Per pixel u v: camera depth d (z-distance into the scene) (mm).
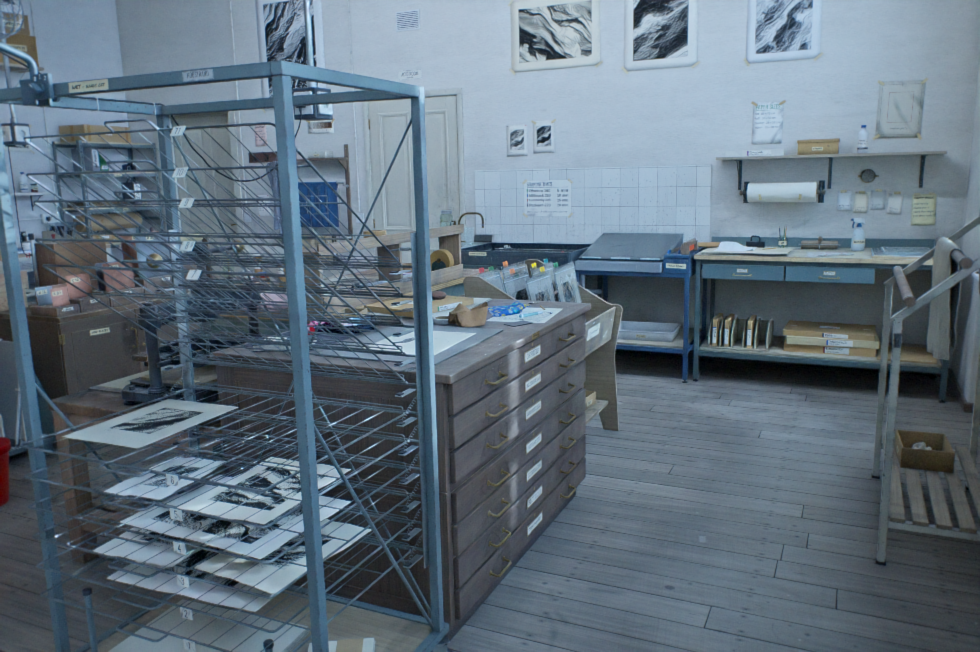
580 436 3463
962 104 5186
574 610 2663
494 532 2649
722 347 5460
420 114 2038
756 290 5943
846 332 5216
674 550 3070
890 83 5336
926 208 5375
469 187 6792
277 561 2041
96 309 4448
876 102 5392
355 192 7288
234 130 7732
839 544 3087
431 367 2169
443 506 2359
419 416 2180
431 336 2159
